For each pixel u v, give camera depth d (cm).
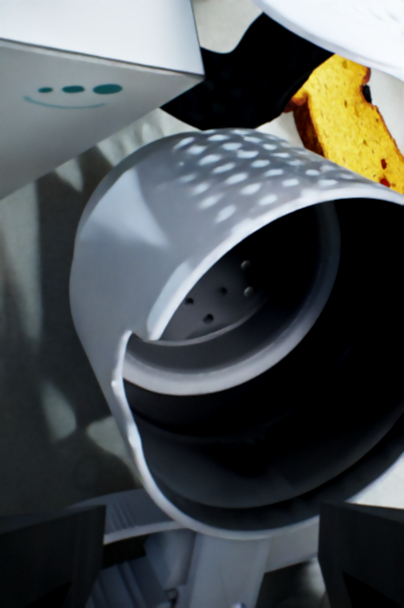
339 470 23.2
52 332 24.6
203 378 25.8
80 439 24.5
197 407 25.1
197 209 18.3
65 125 17.1
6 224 24.3
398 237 23.1
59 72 14.3
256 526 21.1
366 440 23.6
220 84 24.3
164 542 23.1
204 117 23.1
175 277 17.0
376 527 11.3
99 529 13.8
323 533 14.3
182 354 26.4
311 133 33.9
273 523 21.4
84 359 25.1
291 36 24.6
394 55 13.6
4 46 13.1
